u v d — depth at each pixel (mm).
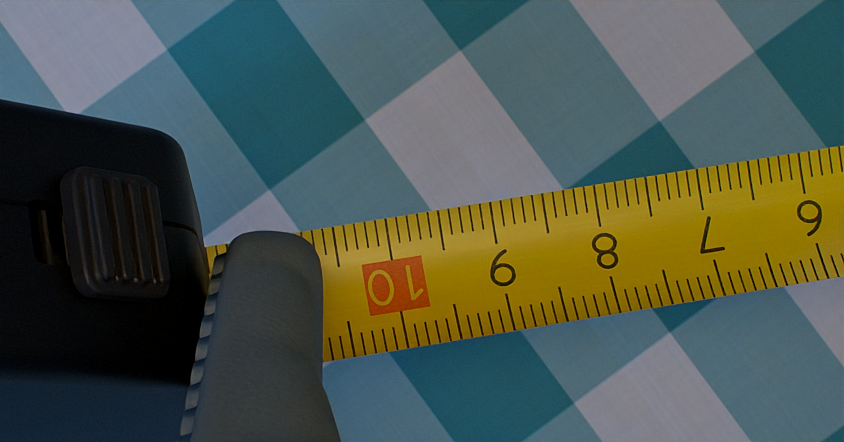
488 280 181
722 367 270
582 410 270
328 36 274
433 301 180
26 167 143
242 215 272
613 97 273
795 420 270
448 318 179
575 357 271
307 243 155
